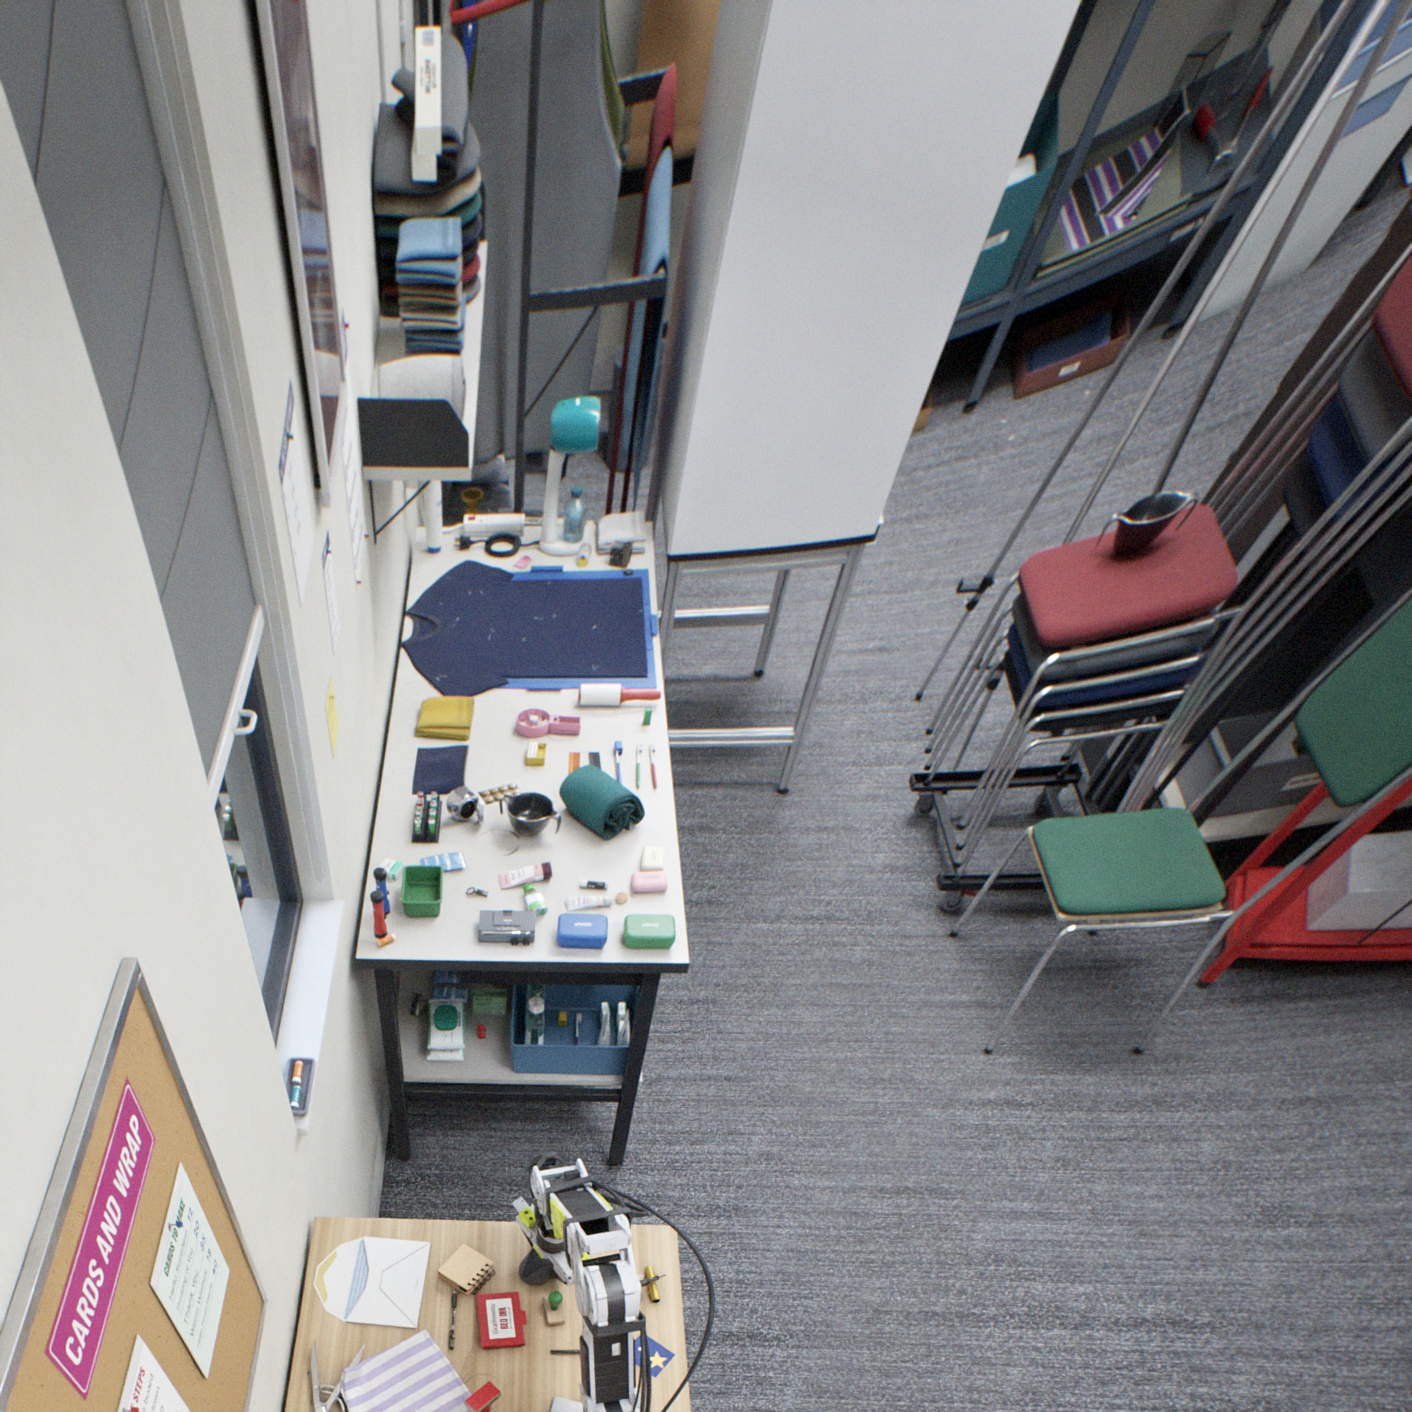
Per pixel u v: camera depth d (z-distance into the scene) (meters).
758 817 3.643
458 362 2.197
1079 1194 2.746
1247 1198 2.723
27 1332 0.735
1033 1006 3.118
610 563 3.022
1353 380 2.789
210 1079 1.213
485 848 2.370
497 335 3.253
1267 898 3.084
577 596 2.936
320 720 1.823
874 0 2.549
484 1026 2.651
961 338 5.166
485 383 3.307
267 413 1.454
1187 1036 3.030
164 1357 1.042
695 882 3.465
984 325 4.761
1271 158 4.679
